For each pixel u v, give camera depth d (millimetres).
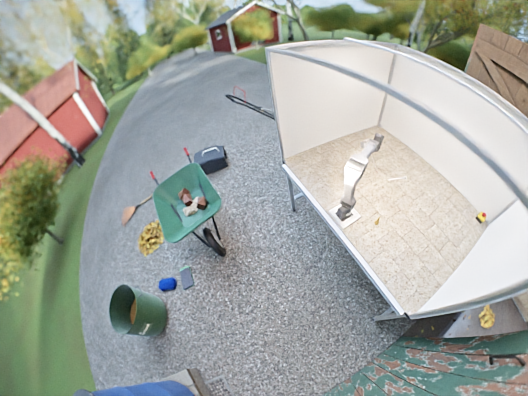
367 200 1279
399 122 1516
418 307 939
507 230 705
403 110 1398
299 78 973
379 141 987
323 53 887
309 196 1298
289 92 1025
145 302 1260
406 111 1379
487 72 747
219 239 1732
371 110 1532
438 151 1337
